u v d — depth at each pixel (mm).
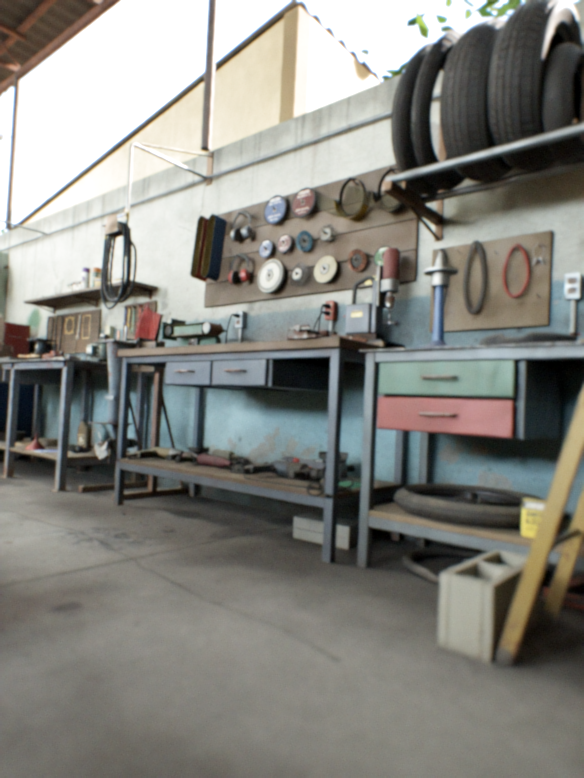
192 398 3718
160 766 909
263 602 1688
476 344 2467
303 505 3046
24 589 1706
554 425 2095
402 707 1126
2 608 1547
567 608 1775
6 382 4542
